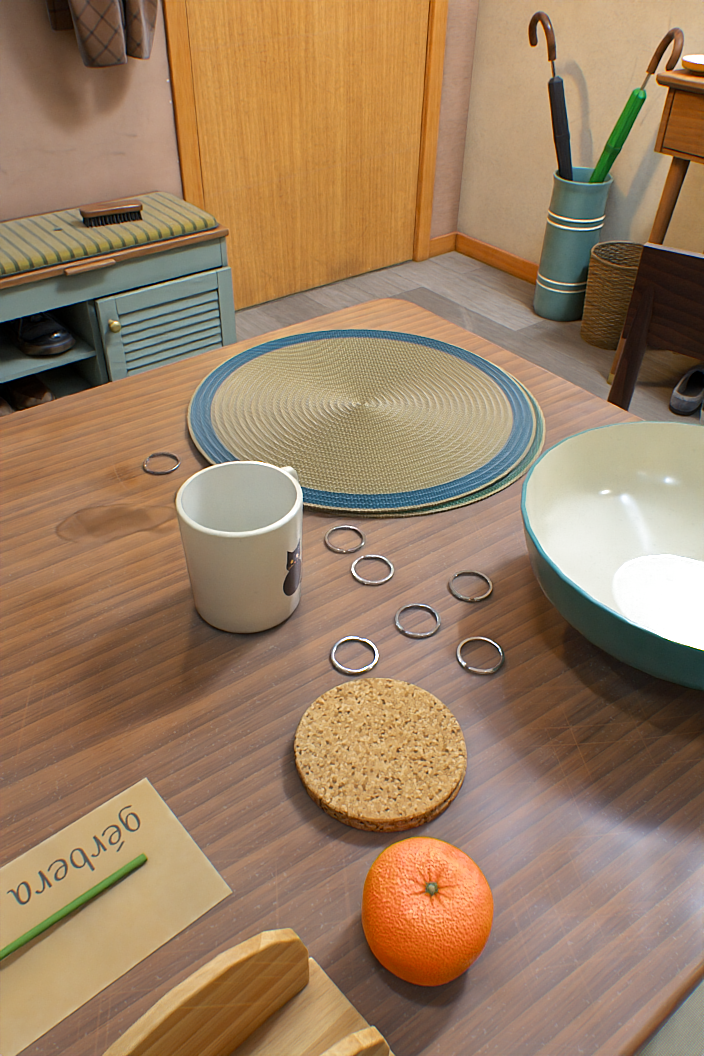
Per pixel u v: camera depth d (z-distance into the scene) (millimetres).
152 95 2179
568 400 816
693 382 2379
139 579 600
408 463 710
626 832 451
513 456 724
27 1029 368
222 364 845
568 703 519
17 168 2061
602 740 498
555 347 2560
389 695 506
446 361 856
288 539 521
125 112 2158
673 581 599
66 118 2074
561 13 2477
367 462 709
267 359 853
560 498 621
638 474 648
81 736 492
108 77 2088
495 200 2950
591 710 516
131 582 598
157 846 438
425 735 483
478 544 640
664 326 1054
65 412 778
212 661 540
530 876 430
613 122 2479
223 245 2116
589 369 2452
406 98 2701
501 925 409
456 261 3101
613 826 453
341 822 452
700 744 497
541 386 837
